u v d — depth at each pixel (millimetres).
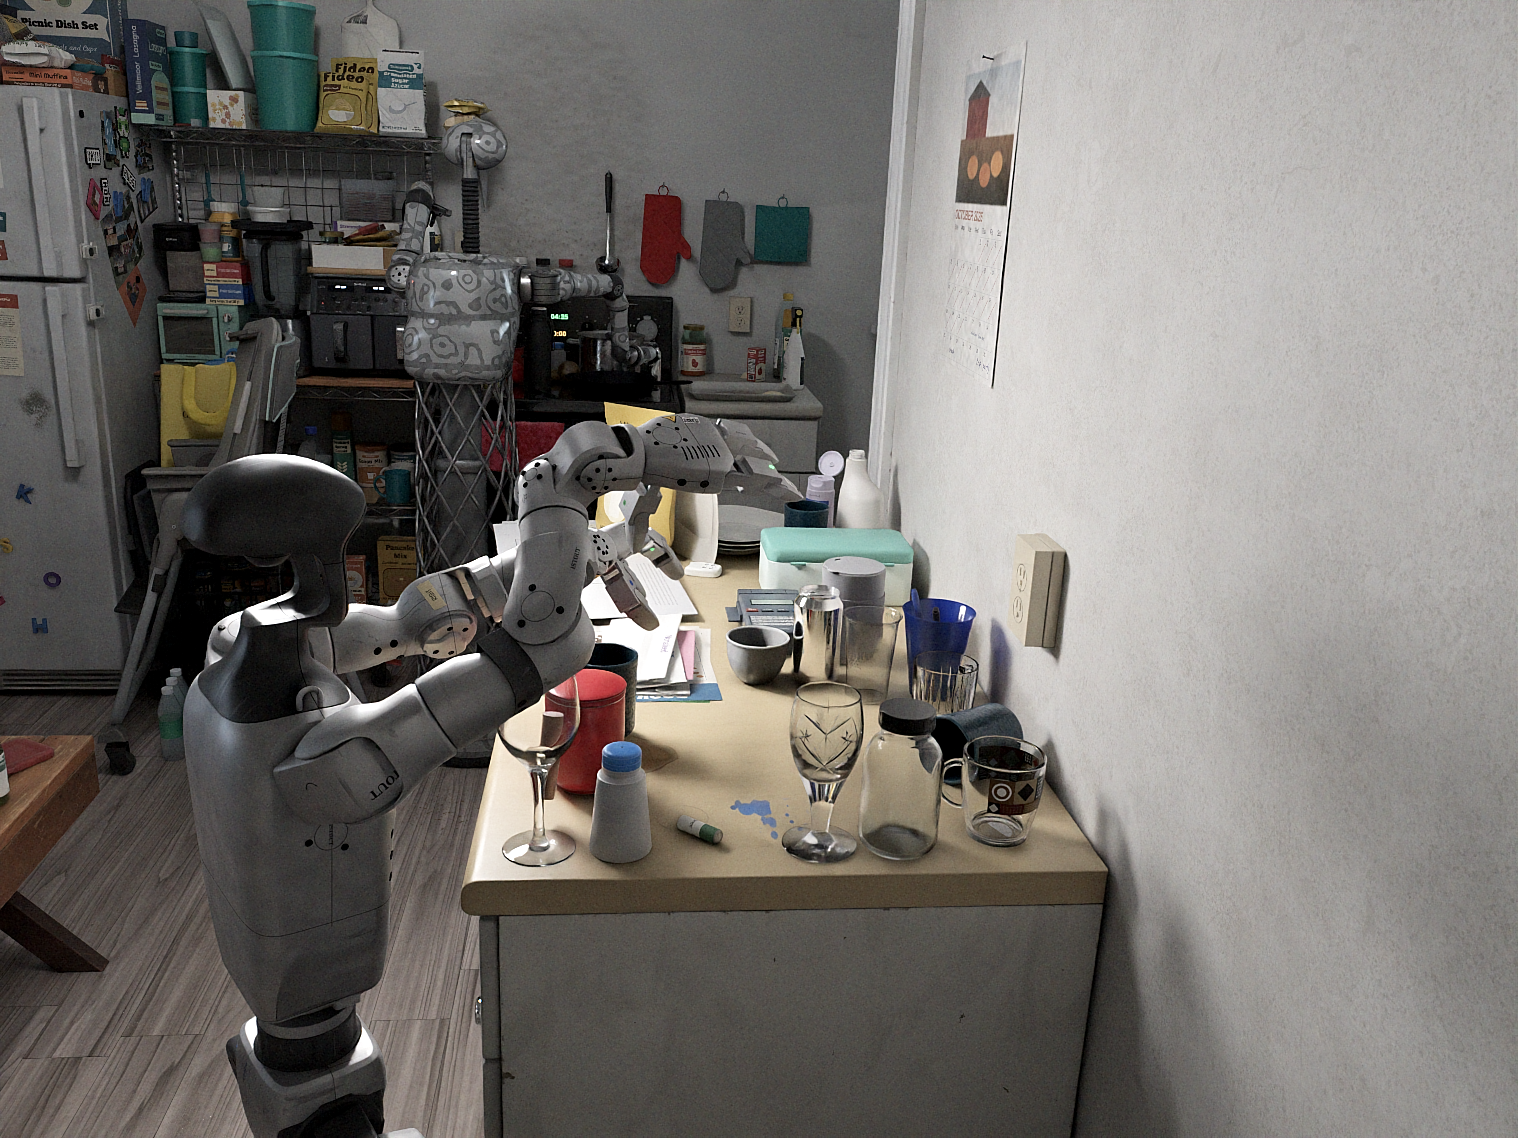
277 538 984
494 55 4003
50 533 3525
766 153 4178
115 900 2729
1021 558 1435
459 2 3948
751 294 4311
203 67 3812
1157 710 1154
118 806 3123
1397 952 796
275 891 1014
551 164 4119
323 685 1048
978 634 1729
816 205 4245
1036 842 1293
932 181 2012
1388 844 807
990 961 1263
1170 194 1138
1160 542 1151
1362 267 842
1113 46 1274
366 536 4424
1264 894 960
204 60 3813
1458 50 747
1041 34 1494
